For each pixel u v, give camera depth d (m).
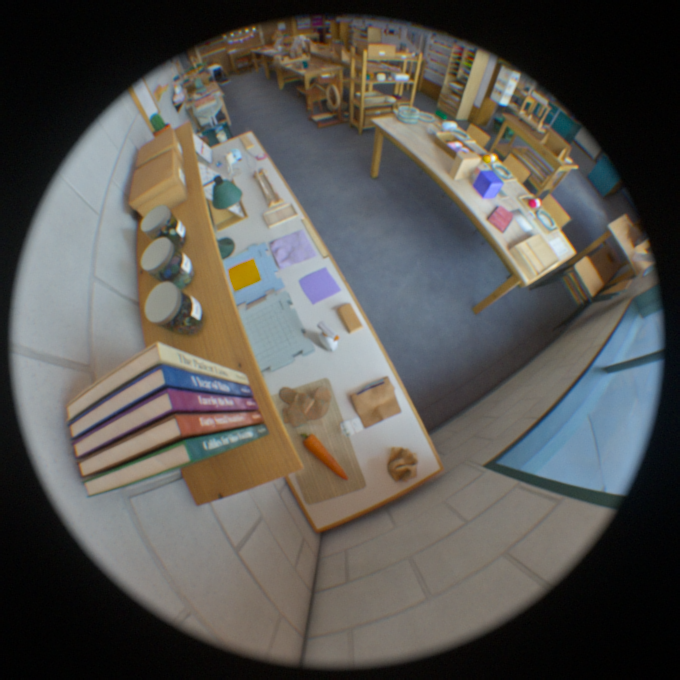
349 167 2.511
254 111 3.106
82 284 0.286
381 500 0.872
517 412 1.080
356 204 2.334
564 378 1.012
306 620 0.368
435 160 1.558
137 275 0.491
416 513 0.755
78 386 0.227
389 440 0.938
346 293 1.104
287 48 2.742
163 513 0.273
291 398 0.979
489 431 1.099
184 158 0.620
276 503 0.700
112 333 0.347
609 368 0.826
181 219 0.531
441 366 1.890
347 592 0.459
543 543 0.292
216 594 0.240
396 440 0.937
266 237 1.198
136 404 0.184
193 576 0.232
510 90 1.875
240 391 0.358
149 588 0.147
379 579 0.474
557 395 0.911
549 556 0.245
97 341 0.299
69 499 0.129
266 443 0.392
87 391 0.181
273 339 1.003
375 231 2.234
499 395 1.551
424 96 3.295
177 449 0.170
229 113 3.165
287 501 0.791
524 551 0.310
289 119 2.927
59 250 0.226
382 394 0.973
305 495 0.880
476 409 1.597
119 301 0.395
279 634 0.260
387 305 2.030
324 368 1.018
